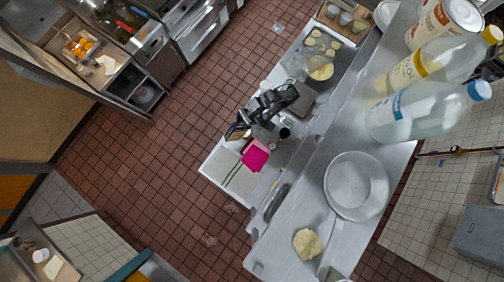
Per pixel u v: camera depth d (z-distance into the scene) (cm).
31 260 108.2
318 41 158.5
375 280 198.2
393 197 212.1
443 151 183.1
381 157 57.7
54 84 113.5
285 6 276.5
